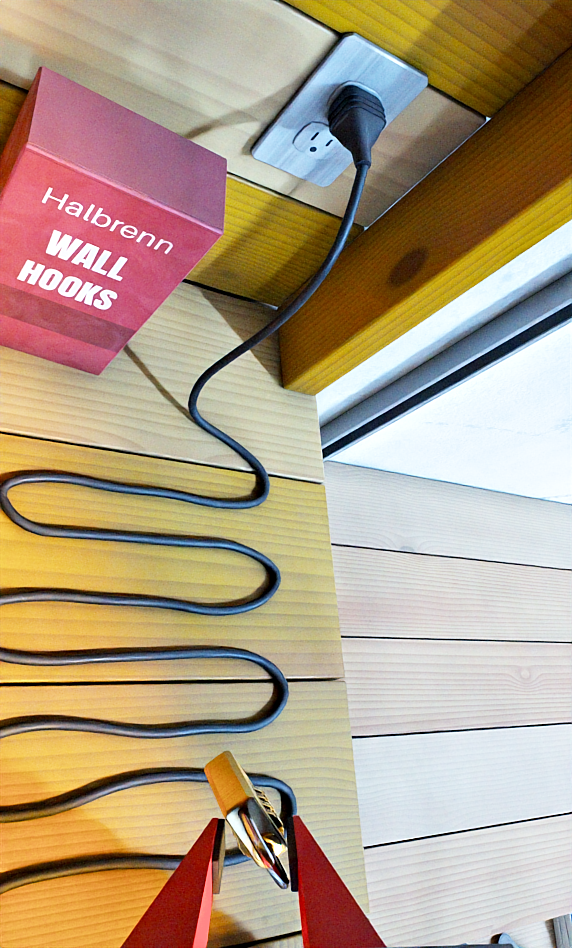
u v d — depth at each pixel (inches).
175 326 26.35
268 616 24.60
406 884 40.02
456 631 48.25
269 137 20.98
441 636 47.37
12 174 16.31
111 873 19.37
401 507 49.15
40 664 19.88
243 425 26.60
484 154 21.09
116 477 23.17
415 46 18.85
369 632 44.23
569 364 37.42
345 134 19.39
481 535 52.69
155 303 20.41
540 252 28.55
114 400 24.00
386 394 37.98
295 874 7.92
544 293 30.70
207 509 24.64
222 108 20.22
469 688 47.25
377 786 41.02
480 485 54.16
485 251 21.11
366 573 45.60
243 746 22.58
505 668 49.65
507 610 51.63
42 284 19.72
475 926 41.61
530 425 44.39
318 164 22.08
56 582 21.06
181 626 22.75
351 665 42.72
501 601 51.59
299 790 23.15
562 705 51.59
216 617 23.52
